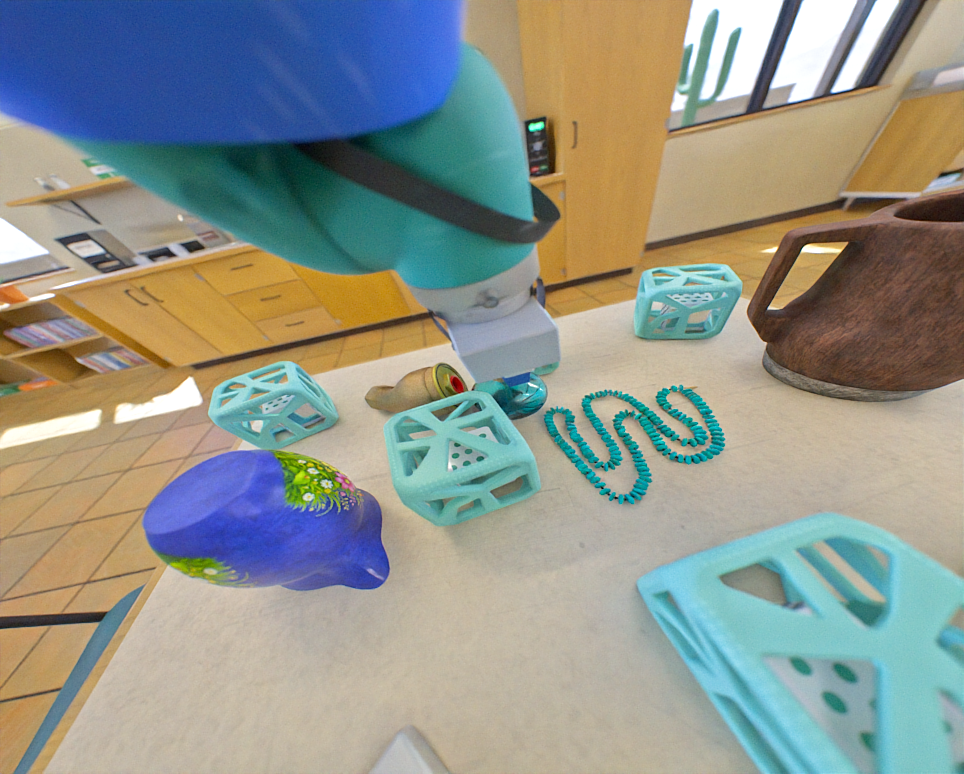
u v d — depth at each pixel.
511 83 1.701
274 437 0.360
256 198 0.097
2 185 1.691
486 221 0.110
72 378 2.476
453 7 0.066
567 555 0.198
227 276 1.776
